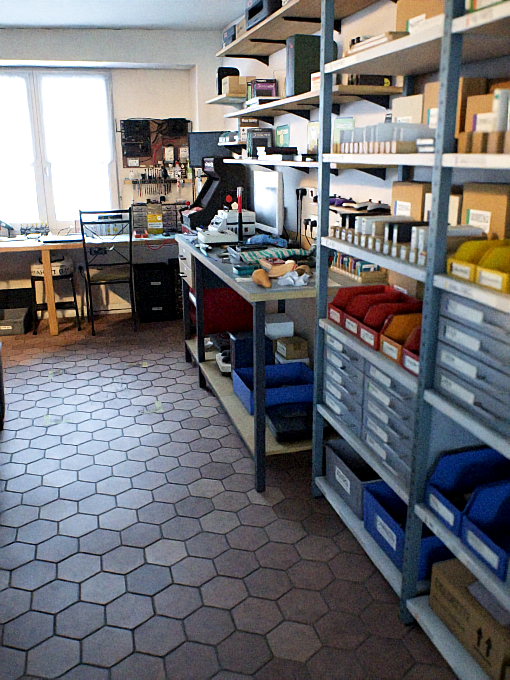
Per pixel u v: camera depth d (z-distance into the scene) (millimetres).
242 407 3142
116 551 2282
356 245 2078
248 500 2615
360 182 2776
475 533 1536
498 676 1554
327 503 2584
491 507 1599
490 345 1408
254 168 4394
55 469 2881
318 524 2439
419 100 2037
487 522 1610
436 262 1570
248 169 4548
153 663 1774
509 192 1676
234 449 3064
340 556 2243
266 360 3444
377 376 1983
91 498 2636
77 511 2545
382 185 2581
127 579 2130
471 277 1476
